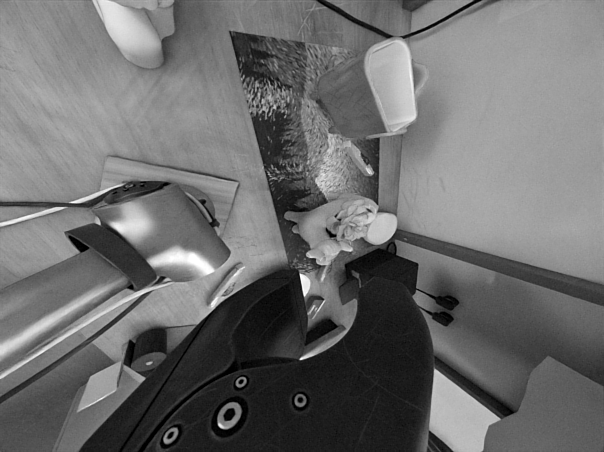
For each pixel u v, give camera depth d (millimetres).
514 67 297
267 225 371
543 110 291
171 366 62
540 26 266
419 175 476
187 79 244
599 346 340
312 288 498
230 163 302
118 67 214
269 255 398
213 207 290
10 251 222
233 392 52
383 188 498
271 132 315
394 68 264
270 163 331
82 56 199
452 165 412
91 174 232
